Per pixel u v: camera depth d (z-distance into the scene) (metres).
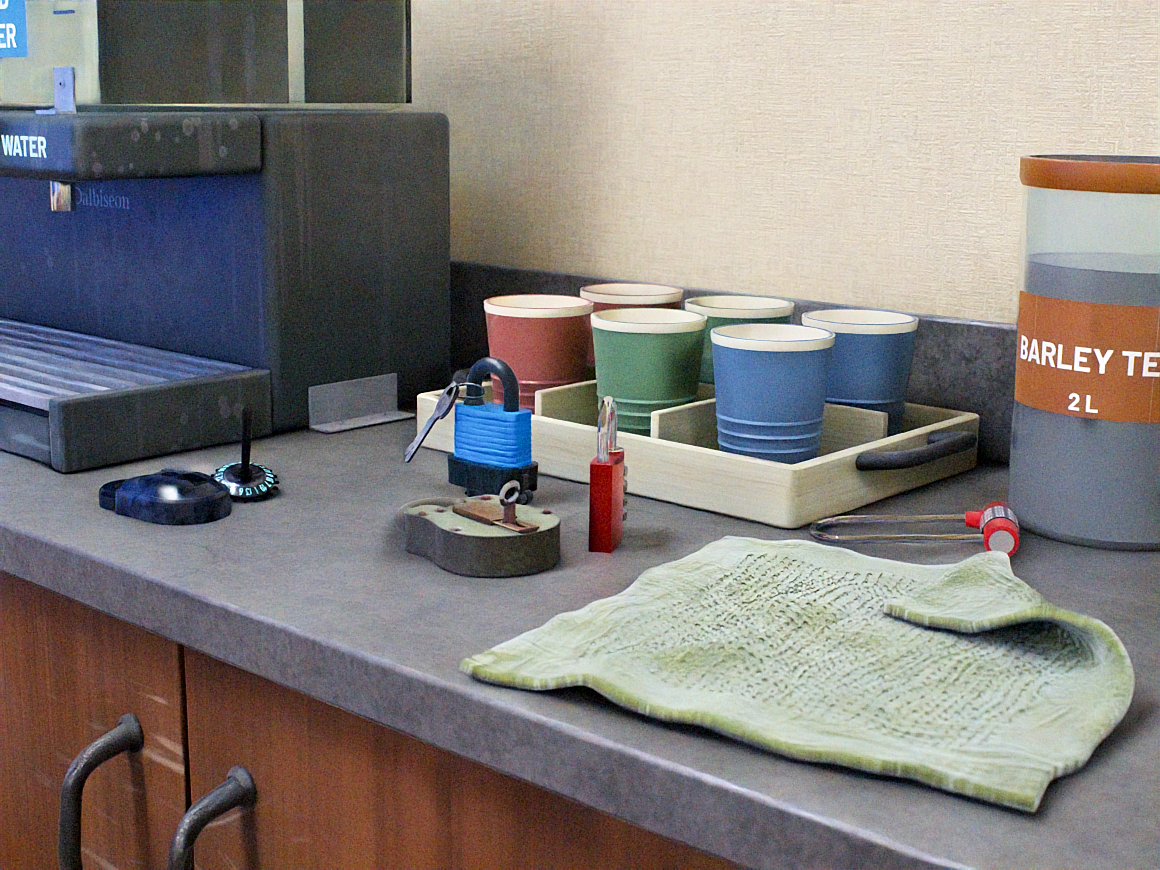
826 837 0.526
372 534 0.854
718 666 0.642
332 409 1.120
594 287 1.135
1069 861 0.497
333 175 1.093
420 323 1.174
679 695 0.611
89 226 1.203
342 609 0.731
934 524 0.887
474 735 0.635
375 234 1.129
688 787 0.563
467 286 1.333
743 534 0.863
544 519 0.807
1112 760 0.573
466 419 0.922
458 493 0.942
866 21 1.084
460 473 0.926
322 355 1.109
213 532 0.853
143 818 0.834
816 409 0.917
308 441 1.074
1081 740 0.574
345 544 0.834
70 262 1.228
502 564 0.779
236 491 0.914
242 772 0.761
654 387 0.965
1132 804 0.537
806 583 0.755
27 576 0.857
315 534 0.852
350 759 0.707
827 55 1.109
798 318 1.119
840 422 0.958
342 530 0.861
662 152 1.217
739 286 1.188
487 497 0.844
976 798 0.542
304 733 0.727
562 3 1.261
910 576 0.772
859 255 1.116
